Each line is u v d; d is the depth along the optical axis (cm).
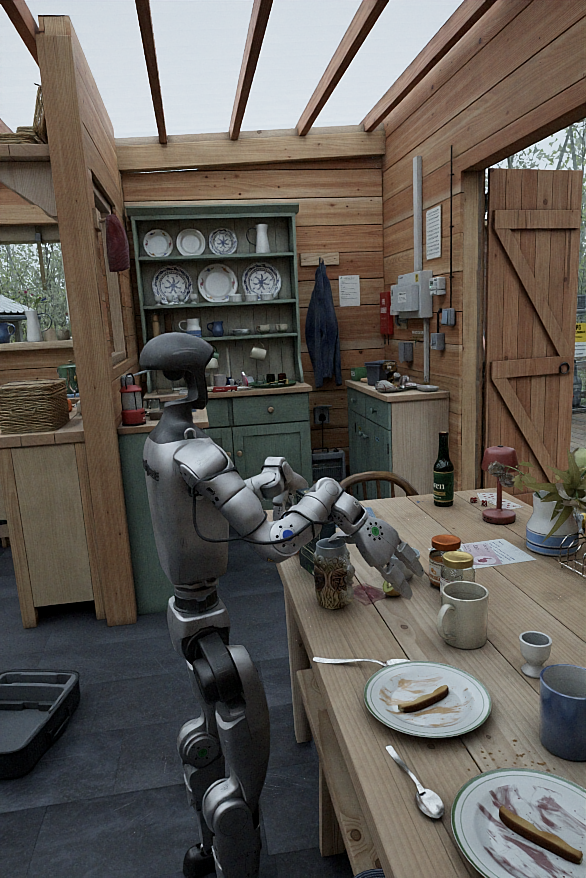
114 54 274.9
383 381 341.3
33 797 179.2
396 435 335.3
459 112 296.6
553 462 345.6
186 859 151.1
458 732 84.5
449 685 96.8
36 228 390.9
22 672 226.6
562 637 110.7
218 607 125.5
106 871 153.7
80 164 239.3
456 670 99.0
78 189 240.9
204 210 382.1
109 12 237.2
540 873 64.2
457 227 309.5
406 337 395.8
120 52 274.8
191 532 114.6
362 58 306.8
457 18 262.1
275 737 199.7
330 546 128.5
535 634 101.4
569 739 79.9
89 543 277.8
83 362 254.0
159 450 112.9
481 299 317.7
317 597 126.8
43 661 252.2
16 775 185.7
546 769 79.5
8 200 383.6
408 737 86.7
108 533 269.9
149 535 281.6
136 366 391.5
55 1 227.7
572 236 324.0
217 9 243.1
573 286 330.0
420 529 168.8
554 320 328.4
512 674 100.3
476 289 314.3
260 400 389.9
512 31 245.3
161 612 289.9
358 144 402.3
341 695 97.0
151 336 410.7
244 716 119.0
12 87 298.7
